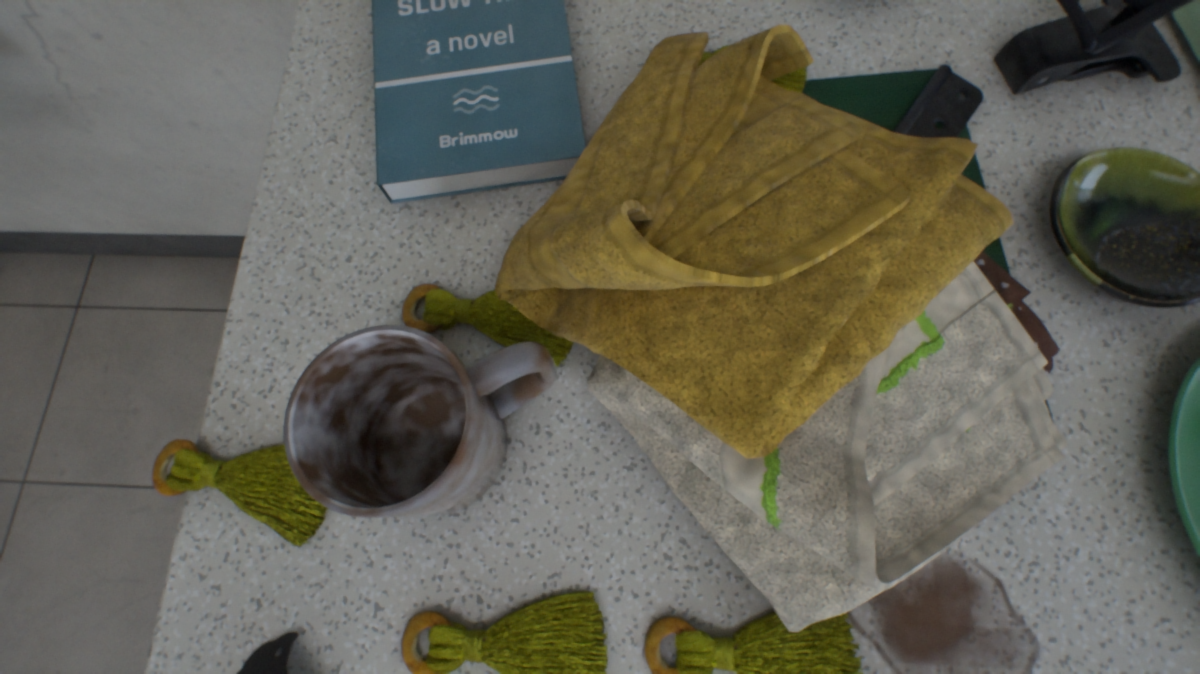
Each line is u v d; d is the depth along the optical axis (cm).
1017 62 39.5
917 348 30.3
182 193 98.2
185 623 33.0
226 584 33.5
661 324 28.8
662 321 28.9
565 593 32.6
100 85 73.7
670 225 31.3
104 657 101.5
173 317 119.1
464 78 39.8
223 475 34.2
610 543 33.3
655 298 29.7
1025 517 32.8
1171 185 36.4
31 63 70.5
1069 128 39.6
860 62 41.7
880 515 28.8
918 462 29.3
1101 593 31.5
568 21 43.8
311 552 33.8
